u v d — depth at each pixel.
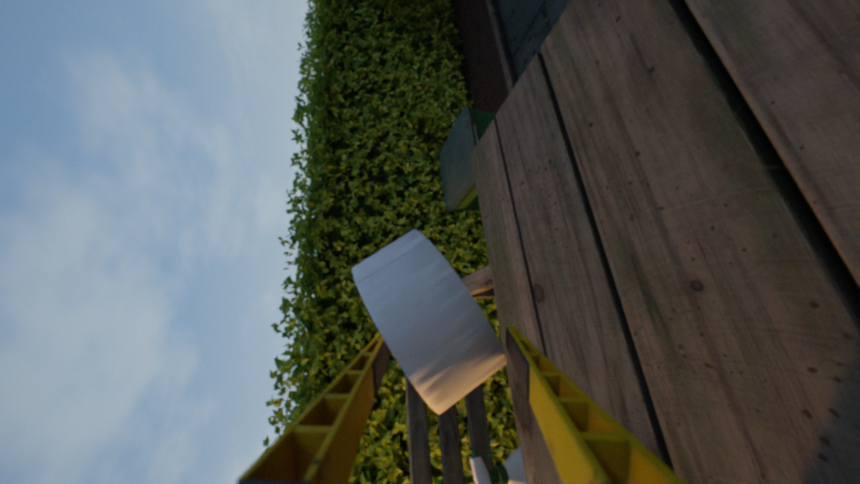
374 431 1.262
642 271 0.241
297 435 0.080
